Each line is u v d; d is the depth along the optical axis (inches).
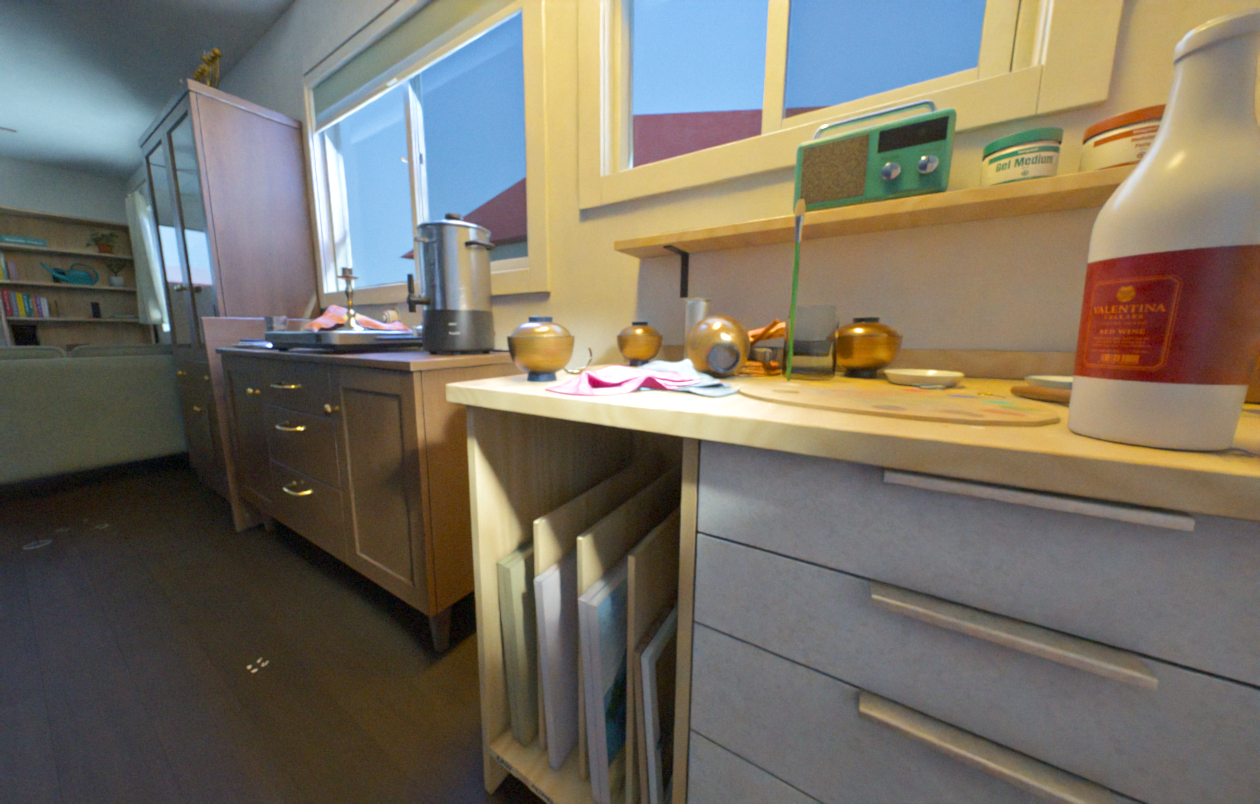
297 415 50.81
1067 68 24.23
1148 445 11.01
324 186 77.86
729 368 26.81
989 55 27.79
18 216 140.46
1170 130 10.76
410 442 37.26
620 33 41.90
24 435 77.46
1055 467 10.79
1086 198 23.03
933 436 12.28
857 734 15.43
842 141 27.52
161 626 47.20
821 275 33.10
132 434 89.08
